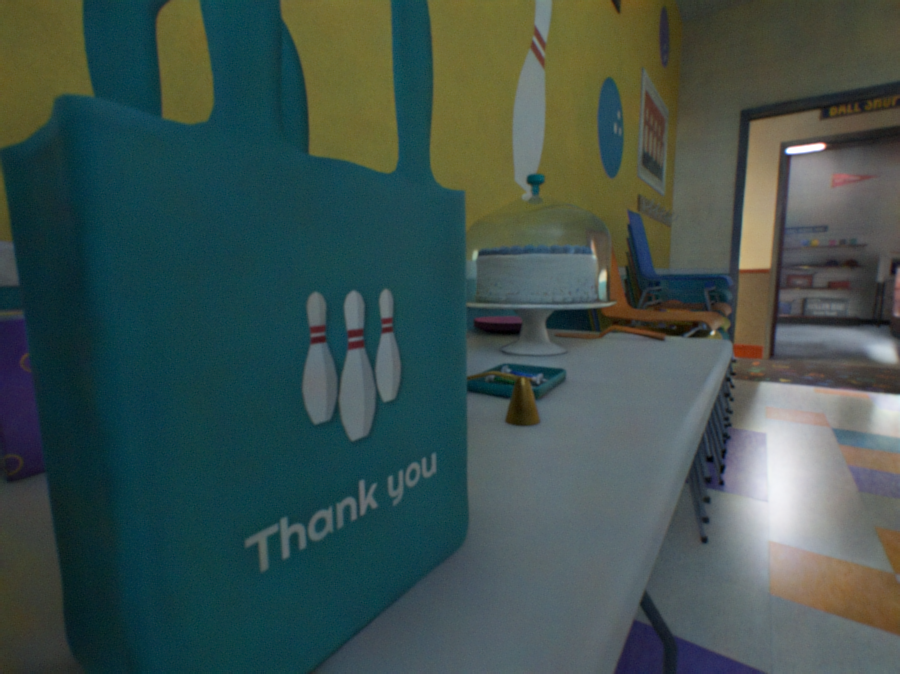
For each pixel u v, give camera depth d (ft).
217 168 0.415
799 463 6.809
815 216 25.037
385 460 0.625
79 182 0.350
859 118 12.970
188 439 0.408
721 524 5.182
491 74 4.093
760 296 14.817
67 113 0.344
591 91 6.327
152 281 0.376
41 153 0.422
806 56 10.417
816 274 25.233
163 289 0.383
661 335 3.214
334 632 0.565
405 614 0.642
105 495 0.398
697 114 11.779
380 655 0.573
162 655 0.409
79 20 1.671
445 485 0.743
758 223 14.619
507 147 4.431
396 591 0.657
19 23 1.540
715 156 11.659
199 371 0.412
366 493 0.600
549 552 0.782
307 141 0.827
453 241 0.709
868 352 16.056
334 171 0.522
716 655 3.407
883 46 9.684
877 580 4.214
